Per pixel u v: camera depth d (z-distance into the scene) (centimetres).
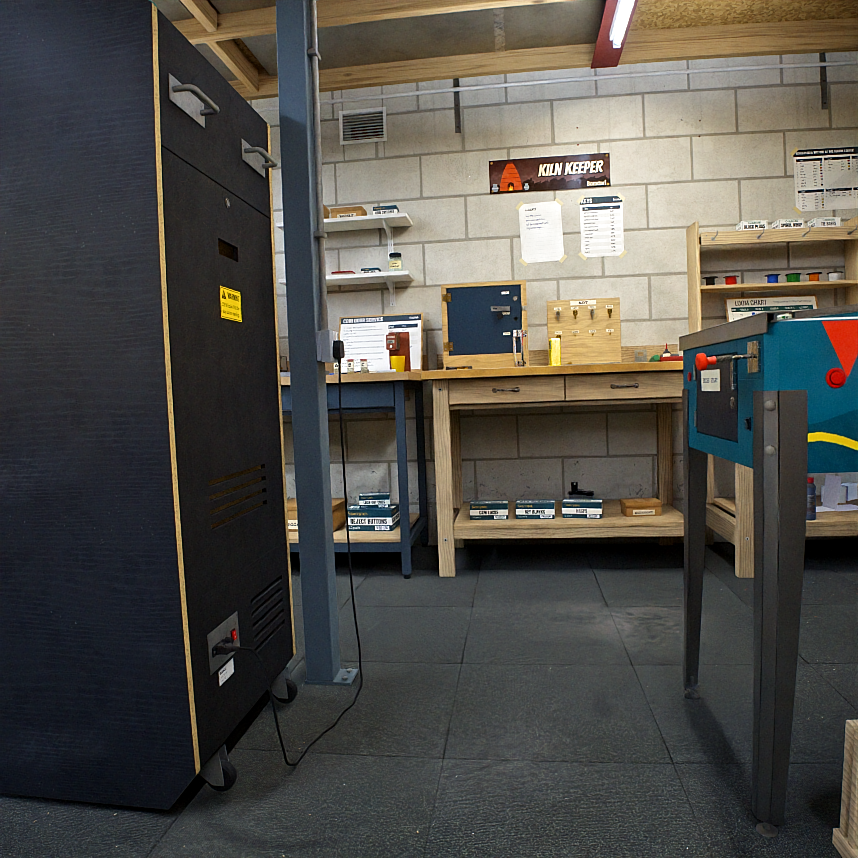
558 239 317.7
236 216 144.6
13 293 116.4
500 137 318.2
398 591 260.9
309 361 173.4
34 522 118.9
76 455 116.8
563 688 170.9
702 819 115.1
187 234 122.0
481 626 218.9
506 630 214.3
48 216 114.5
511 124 317.1
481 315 299.4
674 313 313.2
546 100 314.3
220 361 135.2
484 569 288.4
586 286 317.7
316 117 172.0
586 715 156.0
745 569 257.9
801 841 107.1
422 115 322.2
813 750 134.5
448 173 322.6
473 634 212.0
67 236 114.2
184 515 118.4
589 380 265.8
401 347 304.6
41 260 115.2
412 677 181.4
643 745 141.3
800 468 104.1
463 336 301.1
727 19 292.3
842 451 103.3
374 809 122.9
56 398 116.6
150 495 115.4
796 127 300.0
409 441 334.2
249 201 152.2
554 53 307.8
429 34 293.1
